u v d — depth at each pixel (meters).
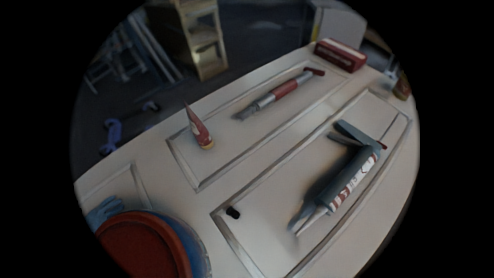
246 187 0.418
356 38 1.123
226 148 0.495
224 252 0.341
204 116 0.578
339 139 0.454
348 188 0.345
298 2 3.887
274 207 0.387
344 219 0.350
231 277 0.311
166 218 0.249
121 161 0.505
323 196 0.343
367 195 0.372
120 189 0.448
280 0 3.663
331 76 0.650
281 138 0.497
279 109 0.566
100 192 0.446
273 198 0.399
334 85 0.616
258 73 0.700
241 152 0.482
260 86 0.644
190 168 0.468
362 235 0.326
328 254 0.316
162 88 1.959
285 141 0.490
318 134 0.490
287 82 0.576
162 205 0.413
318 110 0.548
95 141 1.609
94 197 0.437
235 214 0.368
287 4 3.764
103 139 1.609
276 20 3.026
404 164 0.404
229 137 0.518
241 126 0.539
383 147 0.412
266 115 0.556
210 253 0.341
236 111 0.581
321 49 0.709
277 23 2.918
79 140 1.659
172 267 0.198
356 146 0.431
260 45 2.398
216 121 0.562
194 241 0.245
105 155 1.444
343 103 0.557
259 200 0.400
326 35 1.158
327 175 0.418
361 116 0.517
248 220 0.376
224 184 0.431
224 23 3.164
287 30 2.680
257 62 2.113
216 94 0.645
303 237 0.343
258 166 0.452
